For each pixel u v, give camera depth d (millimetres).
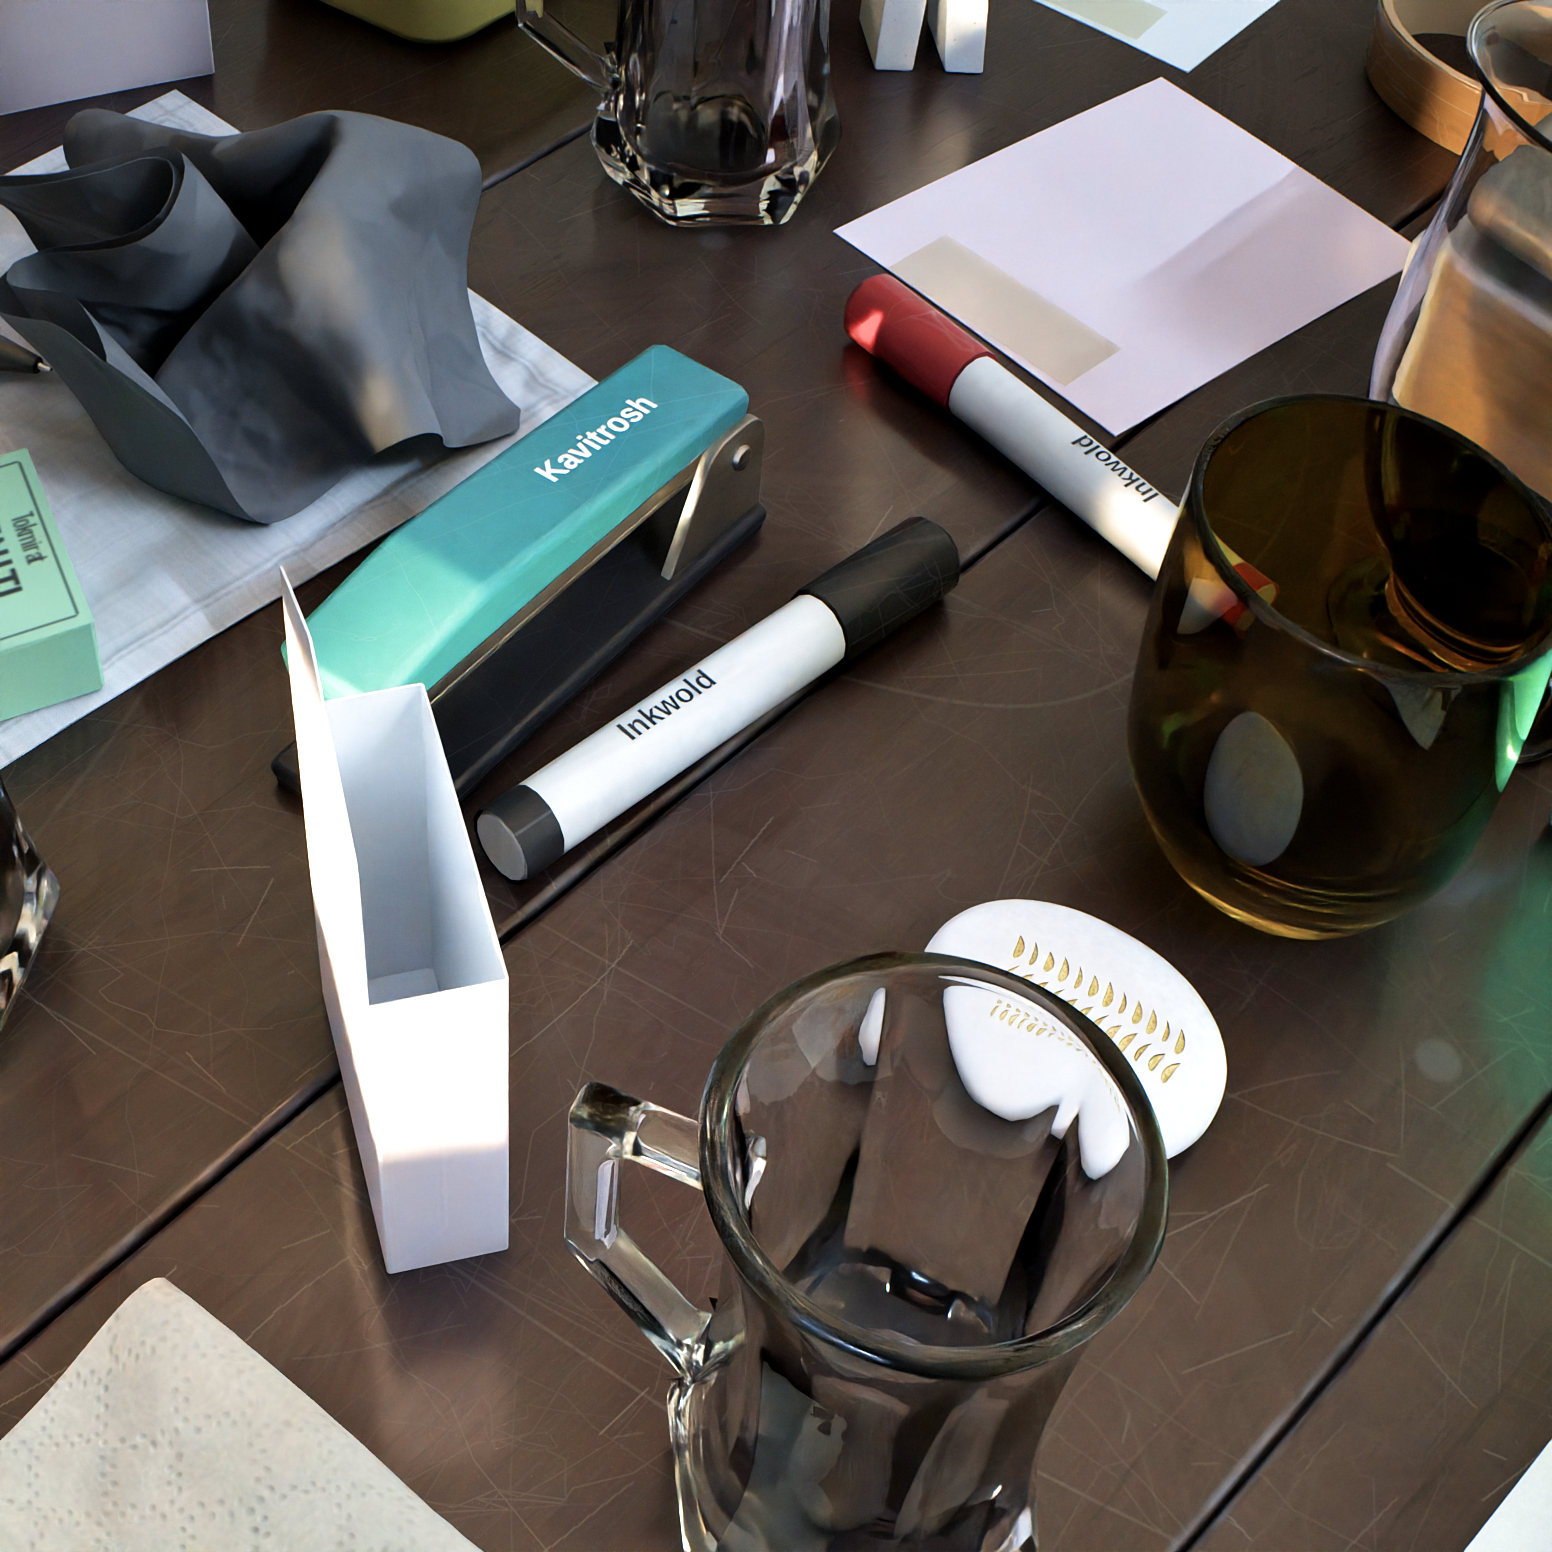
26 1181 446
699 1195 439
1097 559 519
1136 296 567
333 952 415
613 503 472
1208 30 634
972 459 536
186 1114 452
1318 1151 440
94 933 474
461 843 390
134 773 495
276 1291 432
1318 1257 428
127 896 478
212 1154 447
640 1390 420
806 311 564
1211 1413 414
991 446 538
